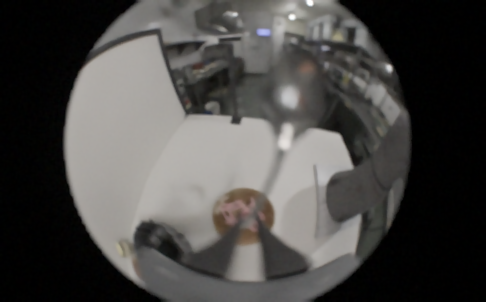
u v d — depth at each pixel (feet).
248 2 3.358
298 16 4.655
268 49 8.447
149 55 0.721
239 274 0.440
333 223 0.595
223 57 5.366
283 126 0.273
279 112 0.266
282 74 0.209
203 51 5.211
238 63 7.387
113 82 0.397
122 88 0.564
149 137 1.210
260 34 6.831
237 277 0.409
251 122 1.796
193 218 0.884
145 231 0.552
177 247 0.591
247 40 7.987
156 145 1.374
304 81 0.211
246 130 1.677
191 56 4.357
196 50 4.471
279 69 0.199
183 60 3.918
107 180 0.460
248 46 8.650
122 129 0.719
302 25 6.497
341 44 1.218
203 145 1.533
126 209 0.646
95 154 0.322
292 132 0.269
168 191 1.076
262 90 0.223
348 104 1.615
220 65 4.548
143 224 0.550
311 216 0.781
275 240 0.180
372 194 0.240
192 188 1.117
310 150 1.347
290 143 0.266
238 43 8.493
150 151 1.253
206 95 6.558
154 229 0.657
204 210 0.952
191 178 1.202
